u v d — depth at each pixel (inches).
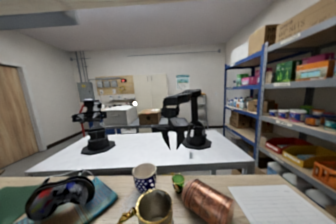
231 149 28.06
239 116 74.30
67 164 24.71
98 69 128.01
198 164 23.25
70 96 124.23
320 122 34.99
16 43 82.43
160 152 28.04
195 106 29.52
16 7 2.92
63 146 103.28
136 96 115.03
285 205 14.18
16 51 82.21
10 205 15.65
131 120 66.02
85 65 125.84
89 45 111.33
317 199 34.31
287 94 58.37
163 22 79.44
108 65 126.86
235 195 15.79
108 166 23.44
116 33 91.32
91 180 15.46
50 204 13.88
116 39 101.37
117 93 131.23
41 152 93.79
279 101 62.90
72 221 12.97
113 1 2.85
